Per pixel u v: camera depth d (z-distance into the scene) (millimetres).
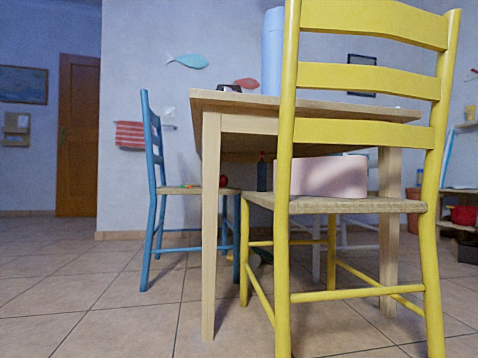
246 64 1854
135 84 1680
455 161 1919
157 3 1715
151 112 1124
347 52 2046
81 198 2553
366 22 414
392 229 755
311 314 771
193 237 1751
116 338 639
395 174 755
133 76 1678
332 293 460
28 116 2581
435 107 485
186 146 1753
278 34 685
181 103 1747
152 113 1142
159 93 1715
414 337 665
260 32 1880
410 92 451
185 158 1751
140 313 759
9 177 2547
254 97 614
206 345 619
